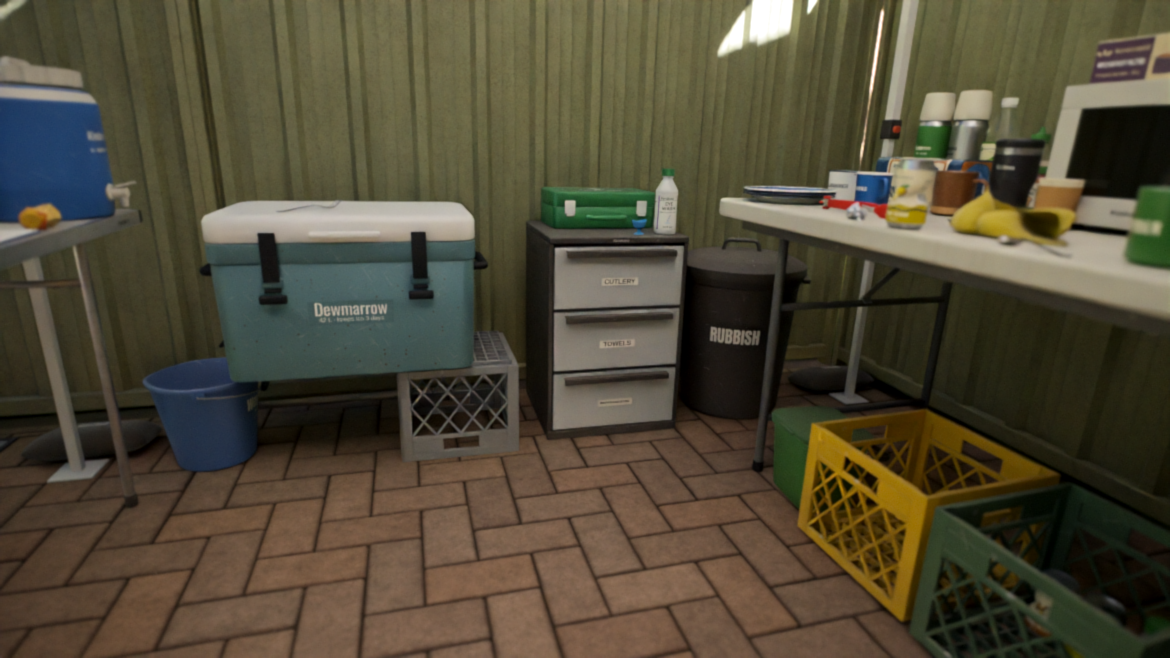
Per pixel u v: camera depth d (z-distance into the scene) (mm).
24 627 1145
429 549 1394
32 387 1921
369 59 1919
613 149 2205
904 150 2277
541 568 1343
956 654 1083
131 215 1364
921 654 1142
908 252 1078
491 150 2093
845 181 1702
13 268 1800
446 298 1628
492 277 2208
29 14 1671
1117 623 834
